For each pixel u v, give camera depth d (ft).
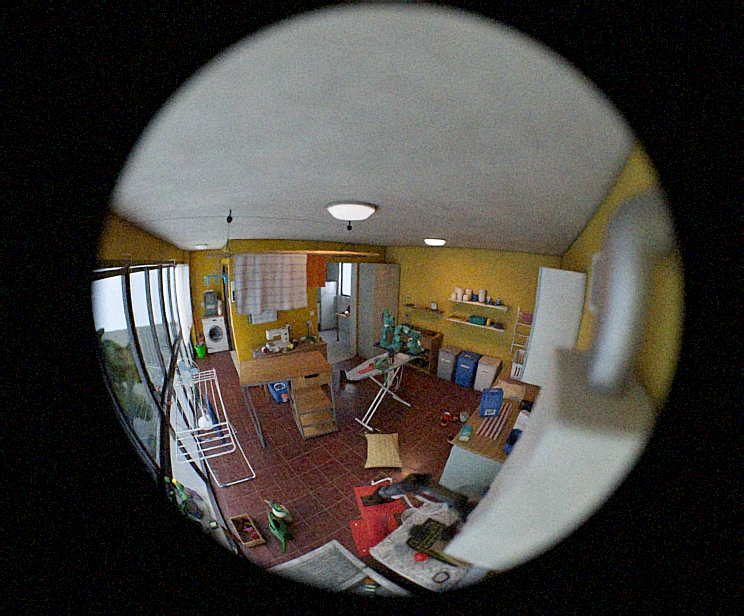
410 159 1.899
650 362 0.448
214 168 1.467
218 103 0.585
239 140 1.137
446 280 13.180
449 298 12.344
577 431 0.439
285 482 4.545
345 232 8.356
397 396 9.852
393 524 3.514
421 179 2.462
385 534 2.903
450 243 10.673
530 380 3.534
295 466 5.393
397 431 8.024
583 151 0.859
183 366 5.157
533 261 9.403
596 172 1.020
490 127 1.088
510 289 10.484
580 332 2.670
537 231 4.347
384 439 7.071
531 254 9.431
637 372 0.575
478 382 10.966
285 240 10.429
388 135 1.435
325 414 7.714
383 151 1.744
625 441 0.258
